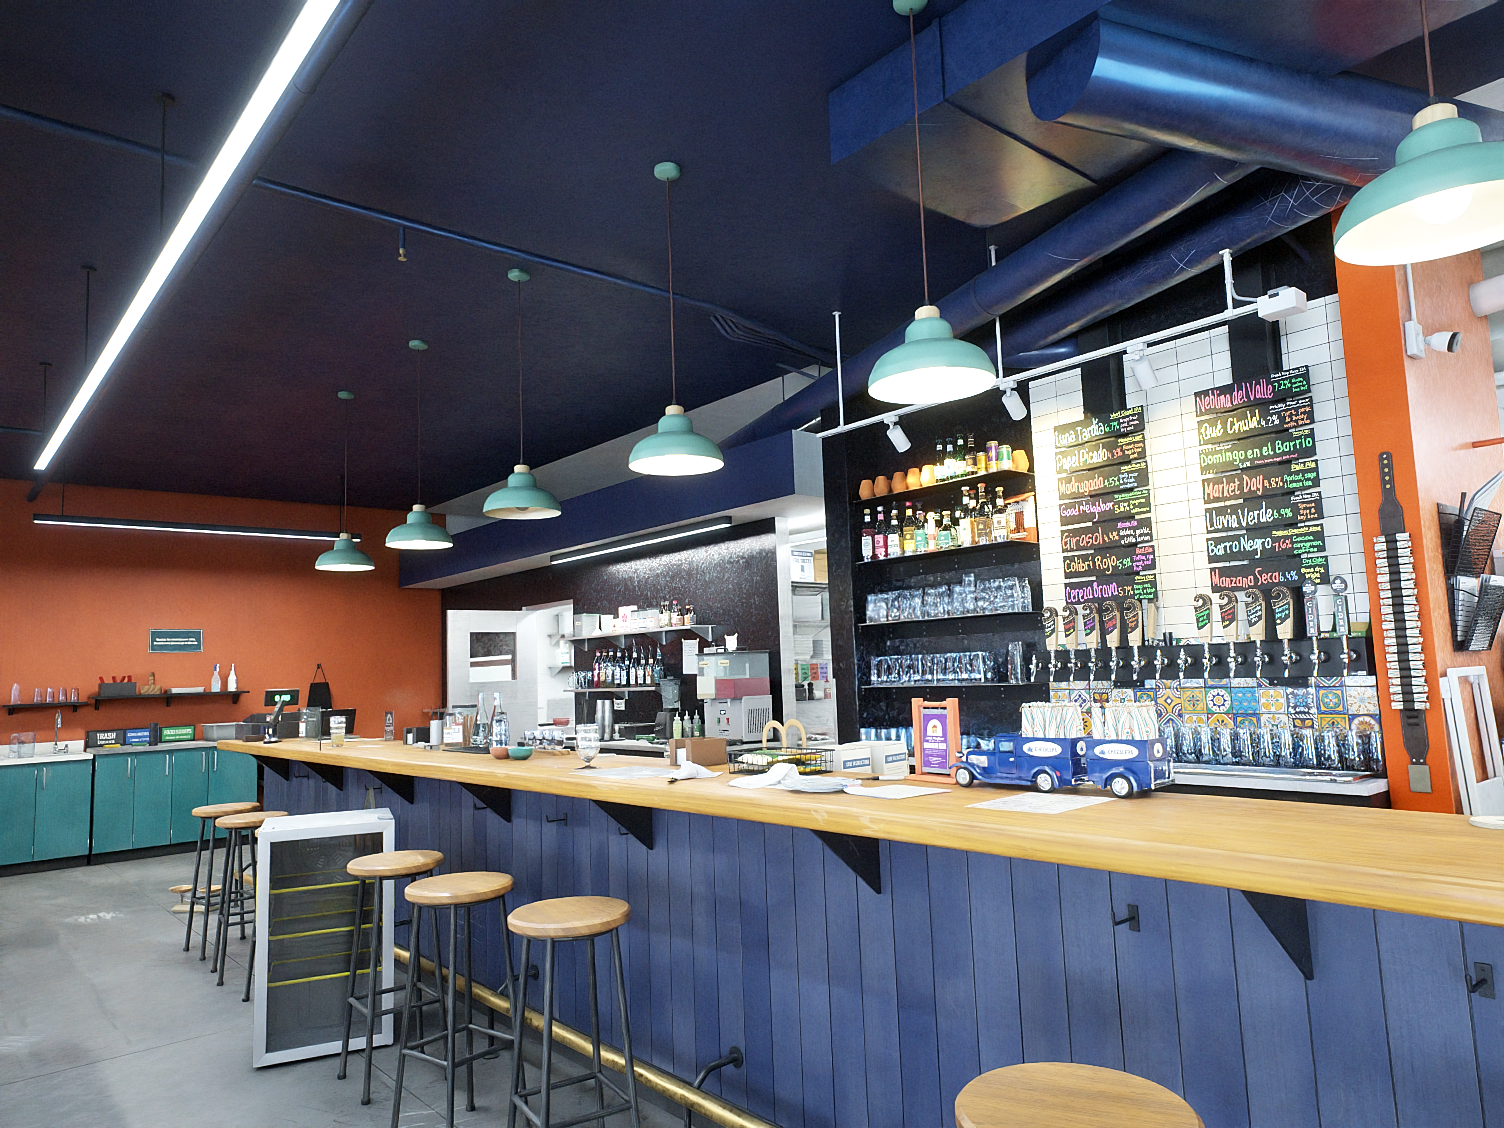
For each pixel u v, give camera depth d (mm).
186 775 8762
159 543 9321
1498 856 1479
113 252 4325
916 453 5626
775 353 5985
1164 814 1970
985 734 5193
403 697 10651
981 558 5249
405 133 3469
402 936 4847
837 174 3860
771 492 6155
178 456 8038
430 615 10938
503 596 9894
